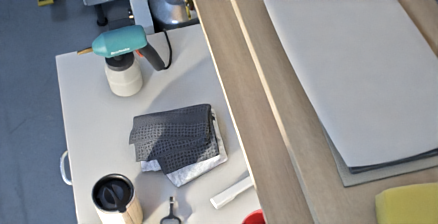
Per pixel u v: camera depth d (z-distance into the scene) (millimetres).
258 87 1041
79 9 2945
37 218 2323
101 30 2859
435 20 710
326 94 629
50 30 2875
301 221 898
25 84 2697
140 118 1487
